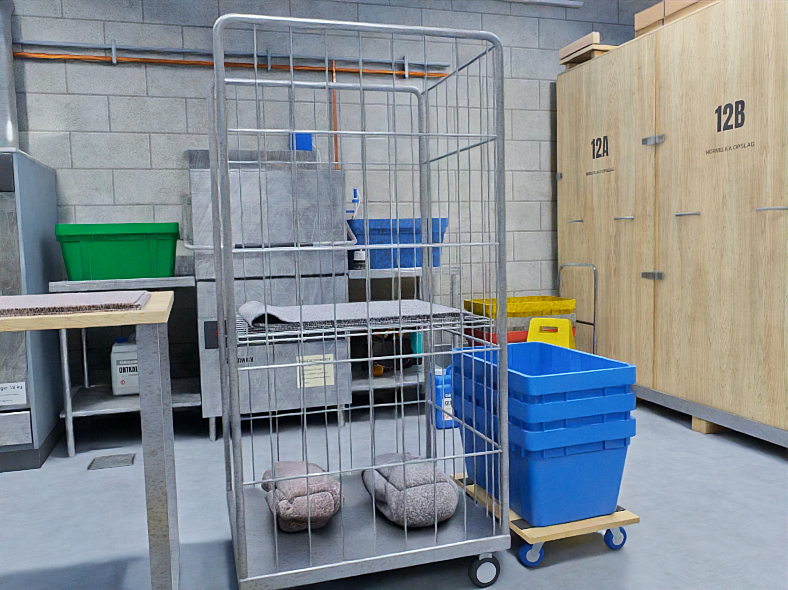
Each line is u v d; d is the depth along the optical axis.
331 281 3.608
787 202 2.872
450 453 3.218
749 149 3.052
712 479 2.784
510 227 4.757
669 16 3.681
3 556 2.251
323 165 4.332
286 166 4.204
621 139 3.946
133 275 3.489
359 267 3.745
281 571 1.764
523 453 2.034
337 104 4.331
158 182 4.045
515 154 4.728
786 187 2.873
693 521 2.384
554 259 4.880
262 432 3.662
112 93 3.934
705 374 3.387
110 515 2.576
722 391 3.283
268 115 4.207
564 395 2.022
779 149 2.897
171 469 2.268
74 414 3.314
